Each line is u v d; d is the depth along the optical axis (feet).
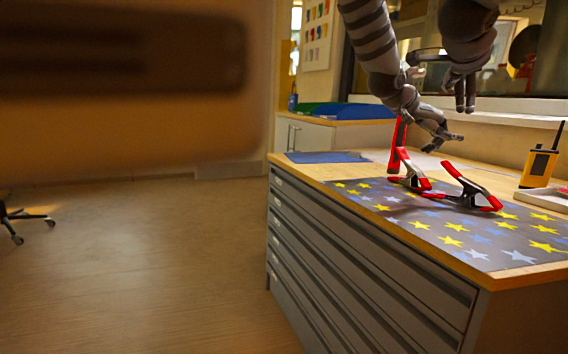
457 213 2.446
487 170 3.691
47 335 4.619
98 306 5.229
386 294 2.484
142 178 12.510
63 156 0.330
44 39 0.287
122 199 10.355
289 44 11.673
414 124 5.218
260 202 9.953
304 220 3.849
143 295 5.498
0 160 0.308
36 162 0.322
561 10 3.625
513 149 3.802
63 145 0.325
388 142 5.395
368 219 2.641
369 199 2.771
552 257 1.806
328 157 4.441
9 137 0.303
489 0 1.491
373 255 2.598
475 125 4.227
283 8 11.217
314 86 8.314
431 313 2.070
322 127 5.378
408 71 3.200
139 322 4.860
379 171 3.713
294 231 4.301
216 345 4.409
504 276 1.636
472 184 2.472
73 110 0.318
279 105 12.358
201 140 0.386
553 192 2.843
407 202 2.690
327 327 3.481
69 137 0.324
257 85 0.398
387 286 2.555
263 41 0.389
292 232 4.272
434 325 2.133
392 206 2.603
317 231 3.550
